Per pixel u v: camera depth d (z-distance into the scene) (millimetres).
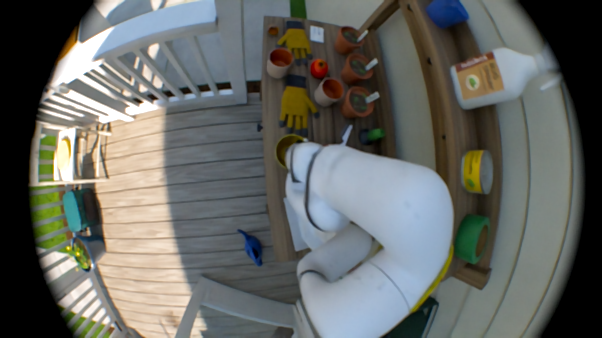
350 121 631
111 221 983
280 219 582
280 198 578
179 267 1204
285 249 593
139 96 759
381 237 137
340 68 608
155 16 316
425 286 134
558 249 101
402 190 118
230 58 669
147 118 1069
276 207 576
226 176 1294
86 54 221
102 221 944
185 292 1219
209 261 1282
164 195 1154
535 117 153
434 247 114
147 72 999
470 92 222
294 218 585
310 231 523
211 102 1215
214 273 1297
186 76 752
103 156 928
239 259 1354
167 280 1168
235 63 721
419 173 120
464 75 223
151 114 1066
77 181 636
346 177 177
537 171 168
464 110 269
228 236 1322
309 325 1162
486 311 252
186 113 1163
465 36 231
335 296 152
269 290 1440
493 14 145
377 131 556
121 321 949
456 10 173
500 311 208
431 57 256
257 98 1316
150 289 1109
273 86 546
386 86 567
